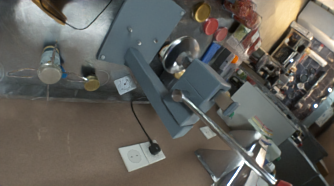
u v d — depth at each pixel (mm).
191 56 342
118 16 376
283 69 3925
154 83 381
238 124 1161
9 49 254
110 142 449
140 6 390
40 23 273
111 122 515
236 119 1176
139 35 461
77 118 432
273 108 1002
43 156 281
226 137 221
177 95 278
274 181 168
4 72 275
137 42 467
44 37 301
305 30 3480
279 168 942
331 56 3367
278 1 2433
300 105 3782
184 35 590
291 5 2892
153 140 567
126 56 472
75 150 353
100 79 510
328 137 2484
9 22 219
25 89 329
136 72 428
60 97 402
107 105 565
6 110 277
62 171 289
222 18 638
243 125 1134
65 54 369
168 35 529
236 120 1175
